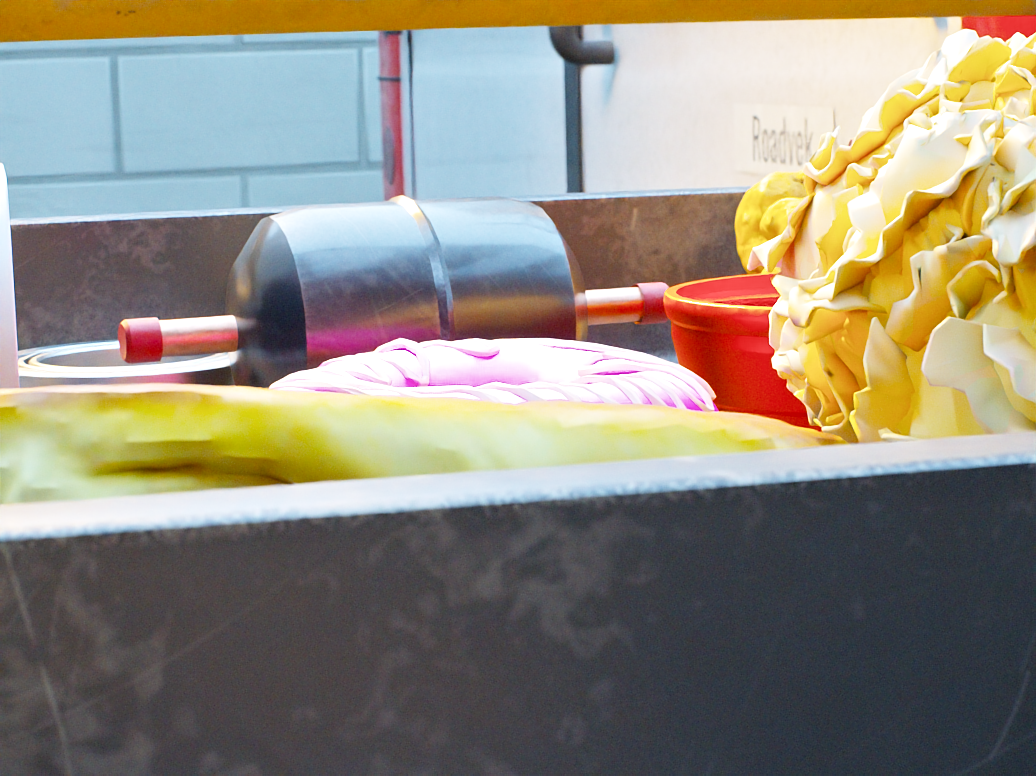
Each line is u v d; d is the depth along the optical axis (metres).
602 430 0.310
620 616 0.245
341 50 3.816
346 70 3.821
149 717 0.234
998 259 0.379
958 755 0.257
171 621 0.234
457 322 0.596
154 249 0.711
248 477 0.284
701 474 0.248
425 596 0.240
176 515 0.233
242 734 0.237
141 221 0.709
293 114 3.809
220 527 0.234
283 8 0.788
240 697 0.236
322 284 0.586
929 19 1.396
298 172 3.825
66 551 0.230
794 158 1.623
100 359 0.681
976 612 0.256
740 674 0.250
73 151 3.730
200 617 0.234
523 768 0.245
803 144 1.605
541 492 0.242
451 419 0.300
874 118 0.469
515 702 0.244
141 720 0.234
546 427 0.309
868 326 0.403
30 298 0.703
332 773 0.240
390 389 0.464
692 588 0.247
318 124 3.821
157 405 0.280
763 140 1.682
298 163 3.821
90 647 0.232
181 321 0.599
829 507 0.250
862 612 0.252
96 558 0.231
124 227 0.708
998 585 0.256
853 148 0.454
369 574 0.238
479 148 2.569
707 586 0.247
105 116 3.736
